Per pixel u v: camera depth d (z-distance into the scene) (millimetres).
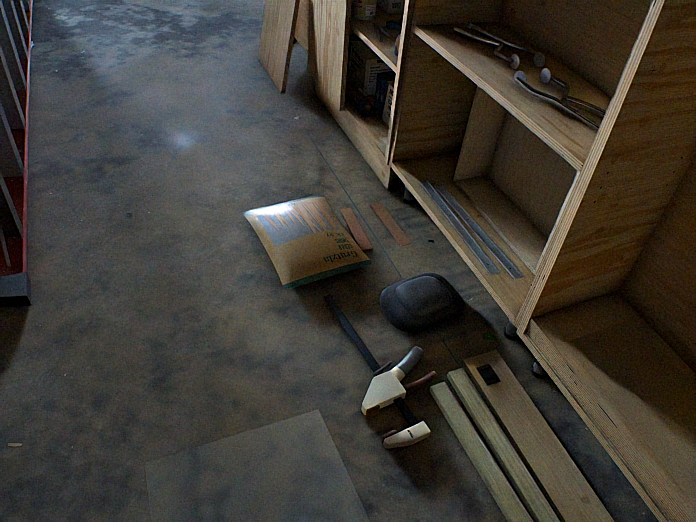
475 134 1546
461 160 1594
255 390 1235
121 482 1061
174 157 1874
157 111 2090
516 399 1249
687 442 1003
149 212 1655
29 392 1188
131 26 2675
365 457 1137
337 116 2085
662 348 1167
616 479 1132
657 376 1112
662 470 960
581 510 1068
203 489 1064
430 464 1134
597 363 1127
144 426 1152
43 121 1993
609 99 1202
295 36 2406
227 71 2370
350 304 1442
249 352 1310
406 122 1622
